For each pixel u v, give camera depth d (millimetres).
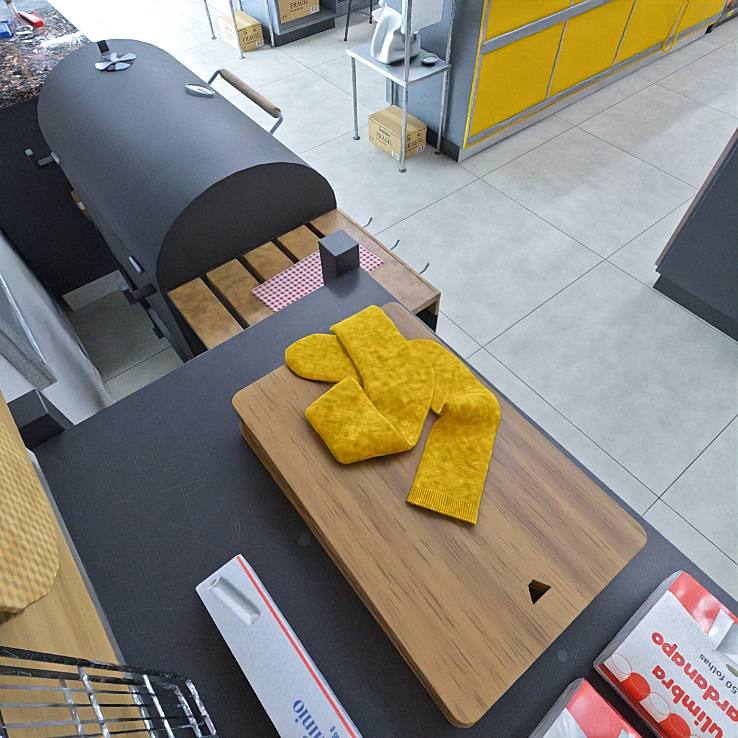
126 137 1162
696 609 443
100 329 2227
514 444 516
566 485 490
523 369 2078
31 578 257
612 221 2613
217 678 456
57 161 1405
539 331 2193
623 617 482
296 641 431
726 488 1773
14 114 1686
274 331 692
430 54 2605
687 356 2107
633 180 2814
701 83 3439
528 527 467
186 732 434
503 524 469
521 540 460
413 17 2329
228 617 442
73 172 1331
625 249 2489
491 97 2684
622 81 3467
